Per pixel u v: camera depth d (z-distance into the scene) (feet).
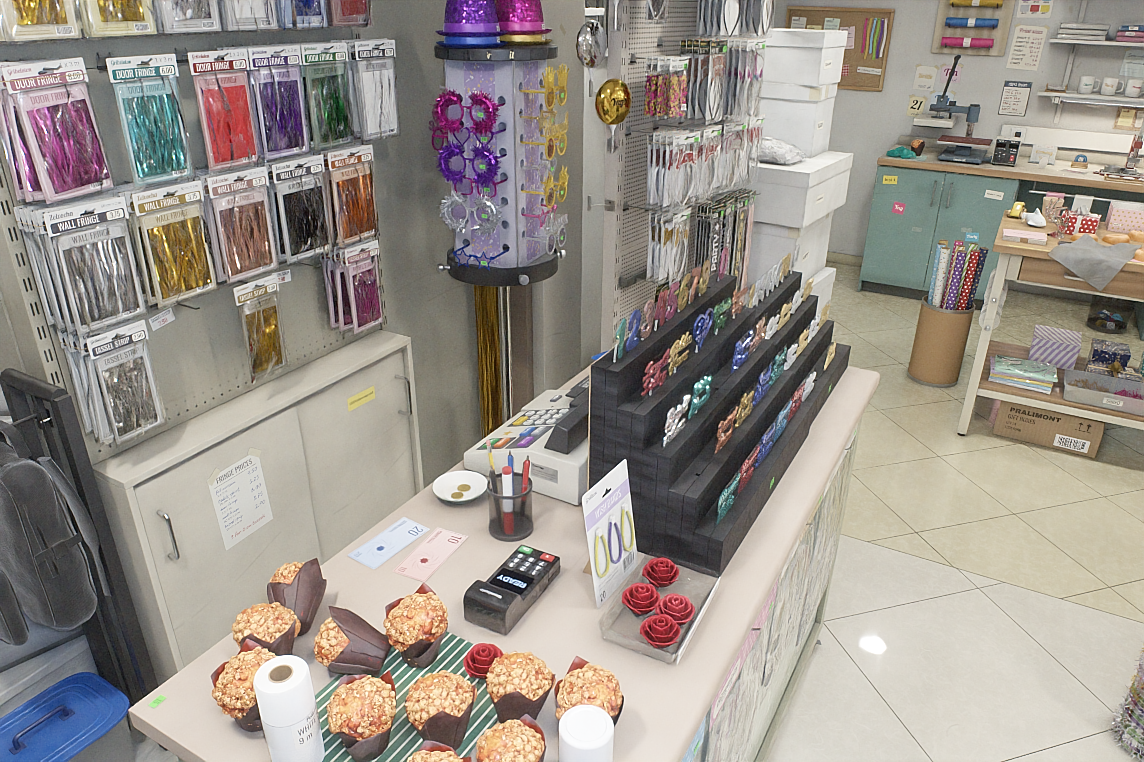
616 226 8.980
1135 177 14.839
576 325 10.941
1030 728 7.084
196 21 5.193
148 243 5.269
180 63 5.572
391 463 8.165
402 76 7.897
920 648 7.986
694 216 10.493
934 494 10.503
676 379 4.663
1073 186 16.496
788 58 10.489
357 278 7.026
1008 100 16.668
